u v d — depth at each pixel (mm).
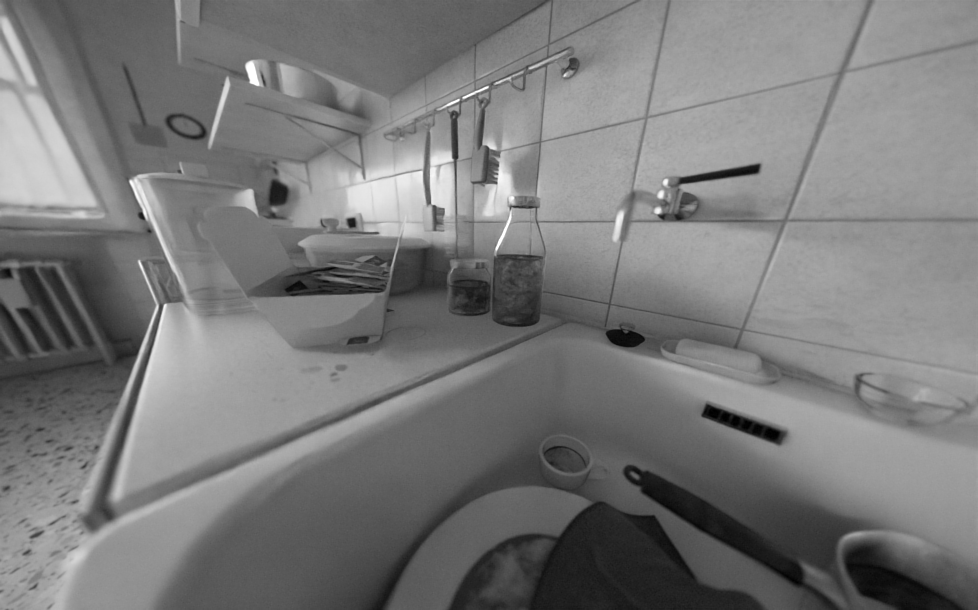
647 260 349
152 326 361
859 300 242
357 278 305
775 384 264
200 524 125
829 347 262
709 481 289
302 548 164
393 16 391
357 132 753
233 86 524
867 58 212
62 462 911
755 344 297
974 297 205
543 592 203
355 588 198
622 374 337
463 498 274
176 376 245
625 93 323
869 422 214
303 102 602
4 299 1242
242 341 324
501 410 299
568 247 418
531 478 326
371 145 738
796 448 242
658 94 303
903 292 226
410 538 230
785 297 273
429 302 527
